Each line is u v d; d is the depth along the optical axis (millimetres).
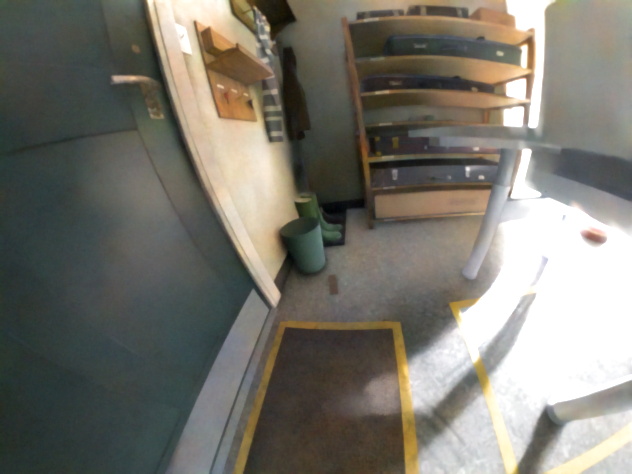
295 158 1320
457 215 1135
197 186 426
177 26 204
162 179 308
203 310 417
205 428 276
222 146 520
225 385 410
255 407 418
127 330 198
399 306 704
